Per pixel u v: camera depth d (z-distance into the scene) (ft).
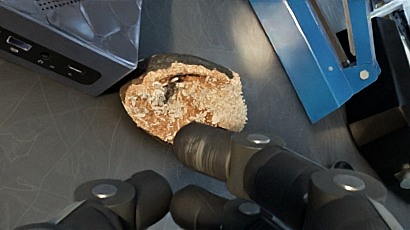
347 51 2.255
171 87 0.923
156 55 0.865
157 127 0.873
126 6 0.782
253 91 1.356
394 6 15.184
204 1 1.334
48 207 0.660
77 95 0.797
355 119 1.946
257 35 1.549
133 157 0.851
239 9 1.516
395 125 1.842
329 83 1.540
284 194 0.301
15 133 0.663
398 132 1.851
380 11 15.918
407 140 1.879
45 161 0.689
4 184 0.615
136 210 0.398
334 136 1.782
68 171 0.718
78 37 0.658
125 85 0.837
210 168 0.380
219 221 0.388
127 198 0.380
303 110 1.618
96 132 0.800
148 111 0.861
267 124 1.345
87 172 0.749
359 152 1.976
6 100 0.671
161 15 1.118
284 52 1.596
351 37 1.541
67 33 0.644
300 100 1.632
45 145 0.701
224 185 1.050
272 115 1.396
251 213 0.380
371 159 1.989
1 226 0.585
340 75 1.557
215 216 0.392
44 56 0.695
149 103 0.878
